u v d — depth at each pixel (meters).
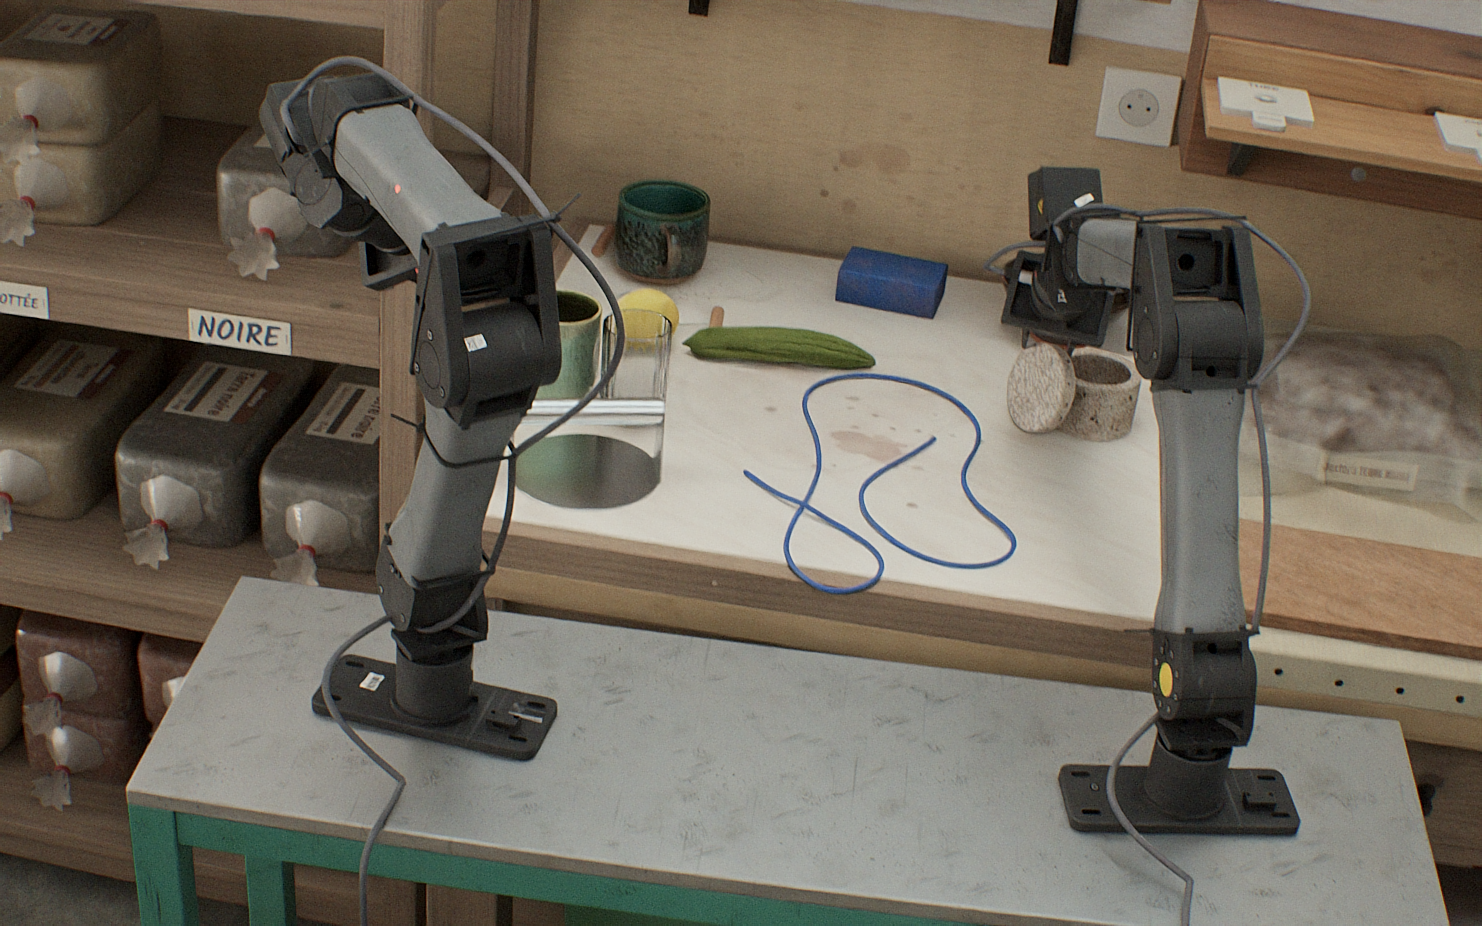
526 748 1.653
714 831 1.600
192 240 2.209
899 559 1.890
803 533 1.915
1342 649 1.819
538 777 1.639
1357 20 2.202
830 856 1.586
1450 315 2.373
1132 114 2.314
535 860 1.567
